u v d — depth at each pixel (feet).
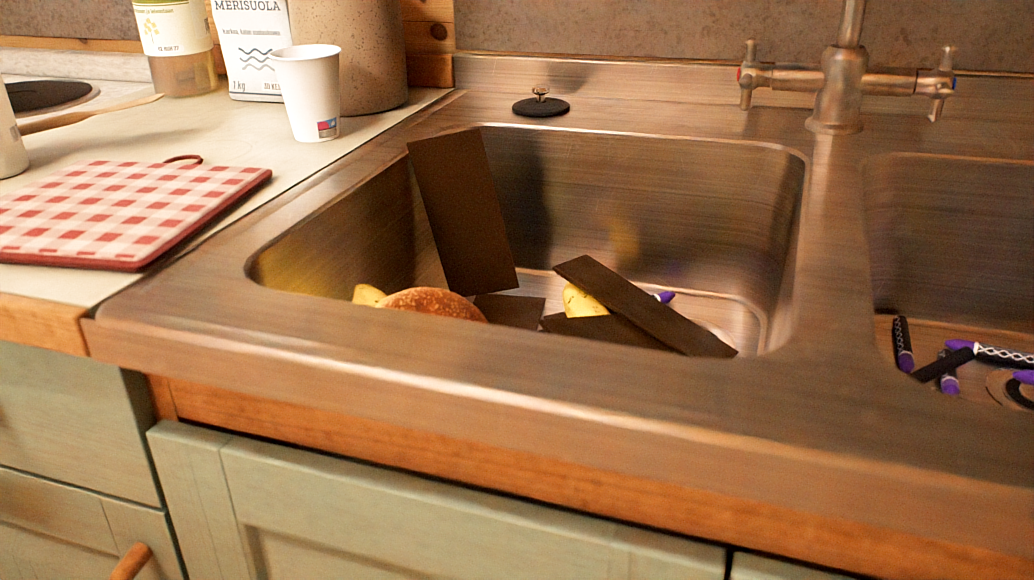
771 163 2.452
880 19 2.577
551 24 2.955
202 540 1.915
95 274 1.761
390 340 1.474
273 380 1.473
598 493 1.487
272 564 1.902
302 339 1.487
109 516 2.013
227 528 1.856
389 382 1.373
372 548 1.702
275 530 1.800
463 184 2.534
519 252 2.892
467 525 1.566
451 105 2.960
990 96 2.536
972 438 1.173
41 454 1.992
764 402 1.268
